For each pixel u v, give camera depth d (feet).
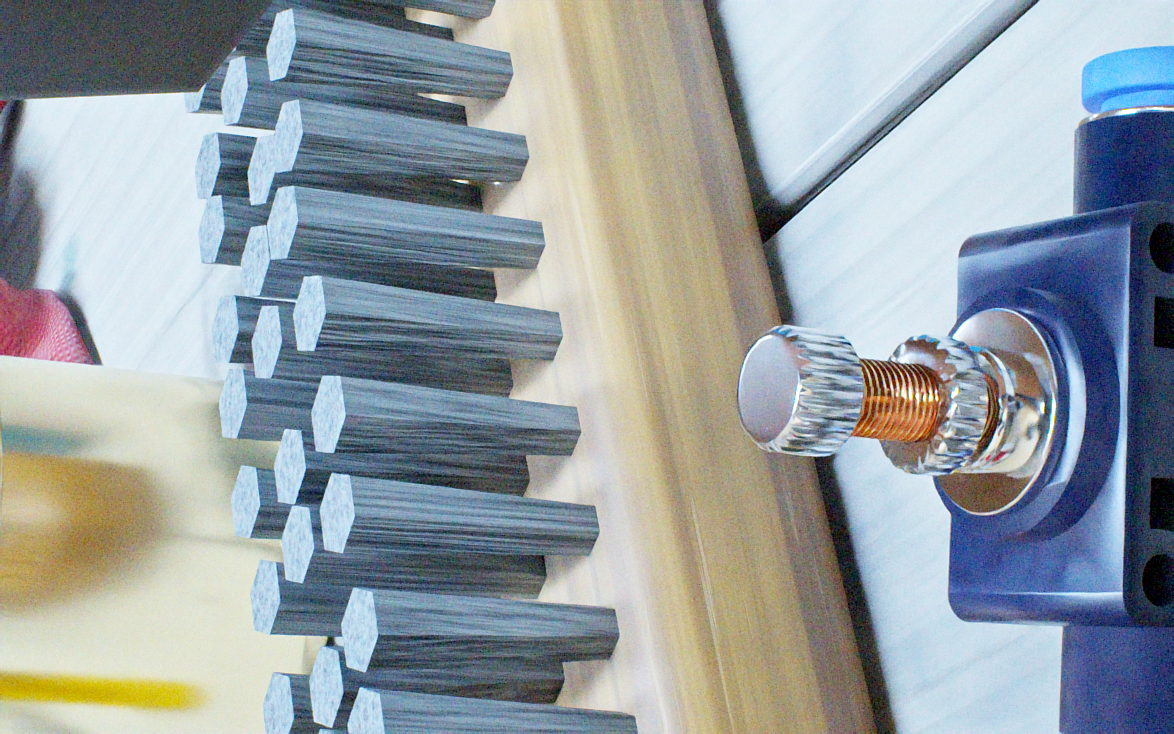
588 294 0.680
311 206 0.662
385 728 0.584
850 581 0.678
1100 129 0.501
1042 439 0.464
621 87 0.720
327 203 0.665
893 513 0.663
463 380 0.694
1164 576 0.470
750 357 0.461
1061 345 0.468
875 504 0.671
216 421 0.995
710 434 0.666
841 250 0.698
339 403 0.629
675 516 0.647
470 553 0.638
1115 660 0.483
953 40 0.667
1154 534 0.463
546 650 0.627
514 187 0.716
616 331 0.674
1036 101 0.624
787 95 0.733
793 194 0.736
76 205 1.394
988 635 0.621
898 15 0.685
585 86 0.715
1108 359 0.466
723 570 0.644
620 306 0.678
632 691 0.629
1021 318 0.473
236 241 0.715
